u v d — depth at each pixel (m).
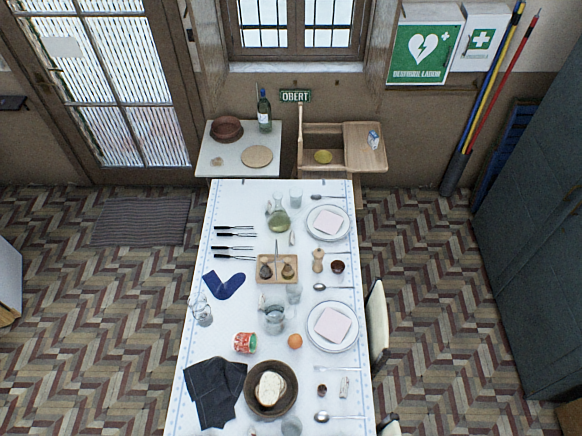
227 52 2.428
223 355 1.685
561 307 1.904
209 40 1.994
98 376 2.365
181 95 2.563
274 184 2.266
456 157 2.832
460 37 2.095
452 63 2.207
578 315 1.793
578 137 1.796
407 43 2.045
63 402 2.281
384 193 3.198
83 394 2.305
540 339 2.068
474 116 2.562
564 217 1.875
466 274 2.749
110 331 2.531
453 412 2.227
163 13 2.147
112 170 3.134
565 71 1.894
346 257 1.969
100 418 2.228
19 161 3.072
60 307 2.634
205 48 1.926
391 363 2.391
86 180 3.212
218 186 2.261
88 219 3.072
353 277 1.901
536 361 2.102
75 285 2.731
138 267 2.810
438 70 2.164
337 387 1.603
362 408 1.555
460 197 3.164
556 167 1.955
